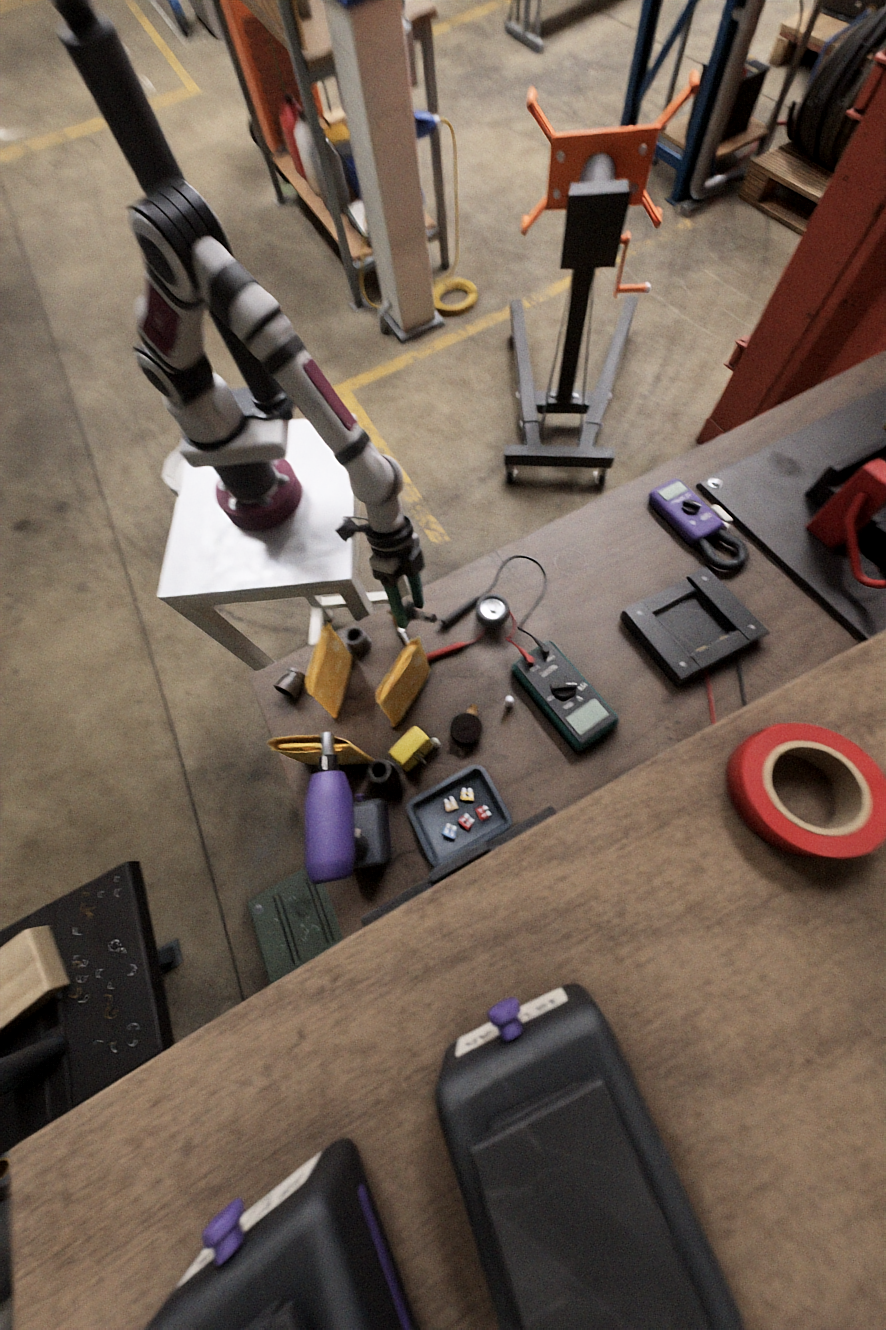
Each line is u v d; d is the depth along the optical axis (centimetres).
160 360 67.7
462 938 23.4
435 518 207.2
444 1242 19.6
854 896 22.6
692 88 135.8
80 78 418.1
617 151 145.0
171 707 184.2
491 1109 17.3
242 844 161.4
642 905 23.2
